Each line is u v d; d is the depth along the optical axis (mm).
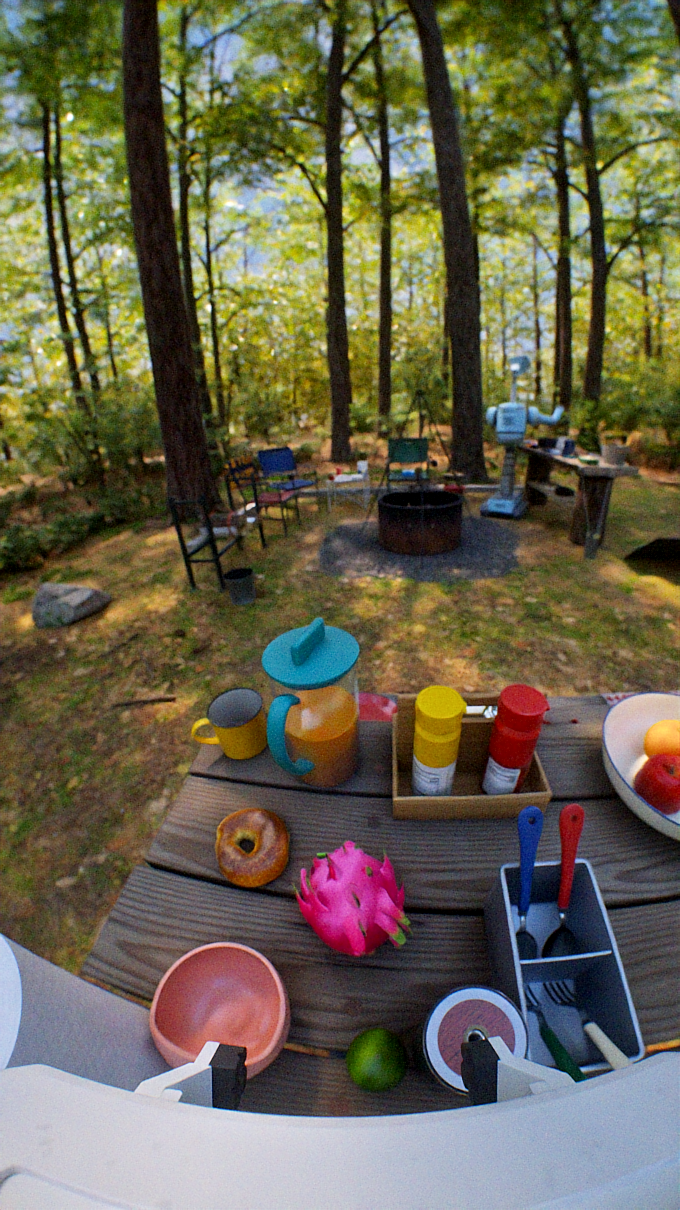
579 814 280
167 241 3665
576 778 465
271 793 490
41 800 1198
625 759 471
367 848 412
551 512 4355
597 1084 52
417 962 294
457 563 3065
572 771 476
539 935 297
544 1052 201
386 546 3445
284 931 328
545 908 320
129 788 1280
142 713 1666
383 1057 192
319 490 5920
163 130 2990
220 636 2266
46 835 1066
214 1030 233
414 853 401
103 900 891
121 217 9676
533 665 1804
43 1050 108
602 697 991
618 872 340
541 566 2900
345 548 3581
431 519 3122
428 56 3184
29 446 8332
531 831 283
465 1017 163
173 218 3639
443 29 3788
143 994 260
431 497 3773
